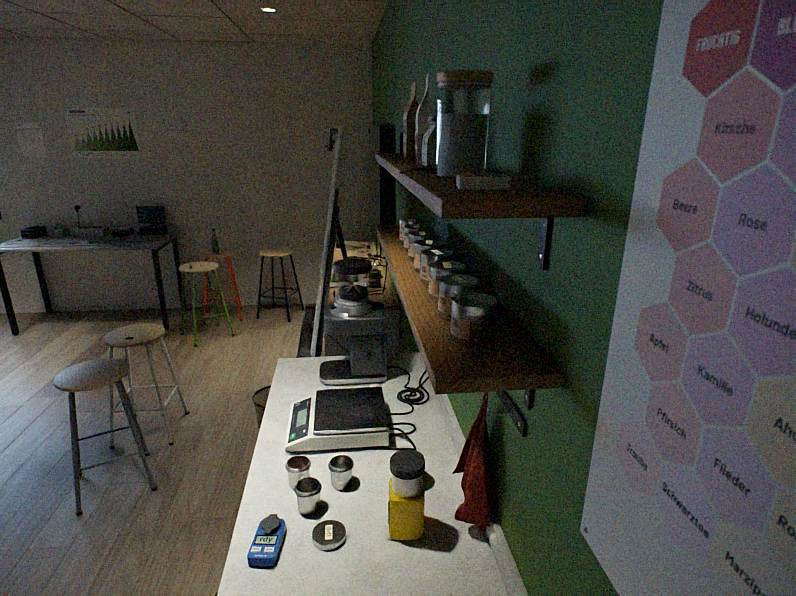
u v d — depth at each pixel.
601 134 0.623
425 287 1.137
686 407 0.472
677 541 0.491
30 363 3.921
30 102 4.396
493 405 1.118
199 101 4.544
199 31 3.946
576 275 0.701
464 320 0.815
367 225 5.088
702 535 0.456
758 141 0.381
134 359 3.997
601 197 0.628
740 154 0.399
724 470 0.427
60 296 4.975
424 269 1.141
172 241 4.854
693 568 0.469
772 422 0.377
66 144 4.537
